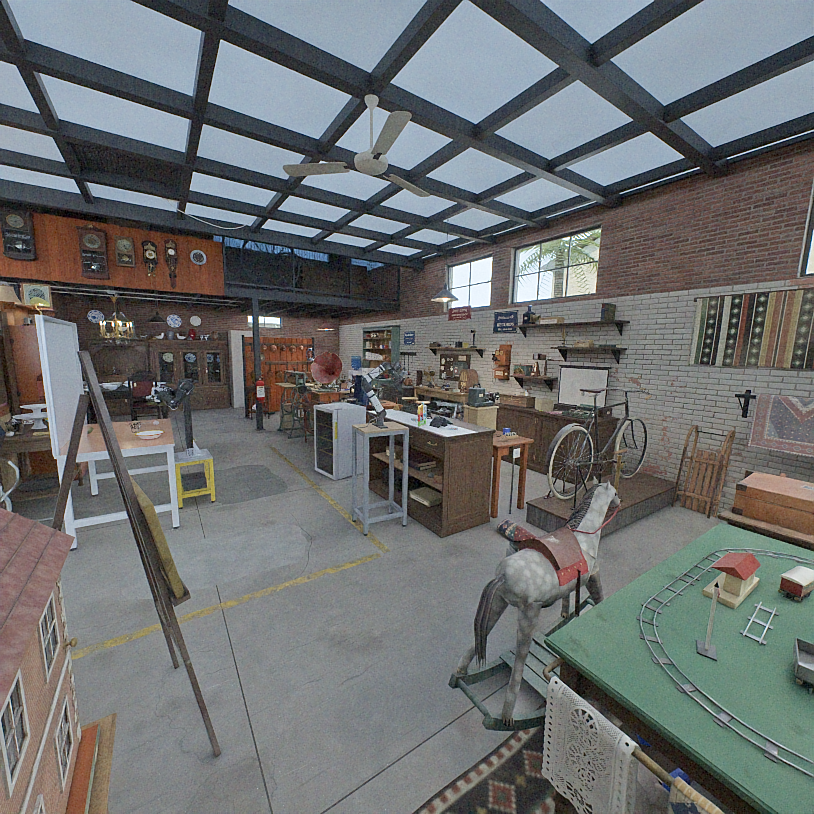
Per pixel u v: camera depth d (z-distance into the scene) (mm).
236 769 1386
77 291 6906
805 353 3160
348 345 10776
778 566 1482
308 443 6117
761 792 712
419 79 2540
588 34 2154
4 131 3274
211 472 3687
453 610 2259
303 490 4103
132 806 1269
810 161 3079
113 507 3579
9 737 563
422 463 3637
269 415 8533
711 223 3650
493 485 3487
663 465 4145
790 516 1758
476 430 3241
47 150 3584
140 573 2557
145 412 8411
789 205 3196
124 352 8434
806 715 867
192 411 8841
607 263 4506
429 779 1367
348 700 1667
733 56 2289
